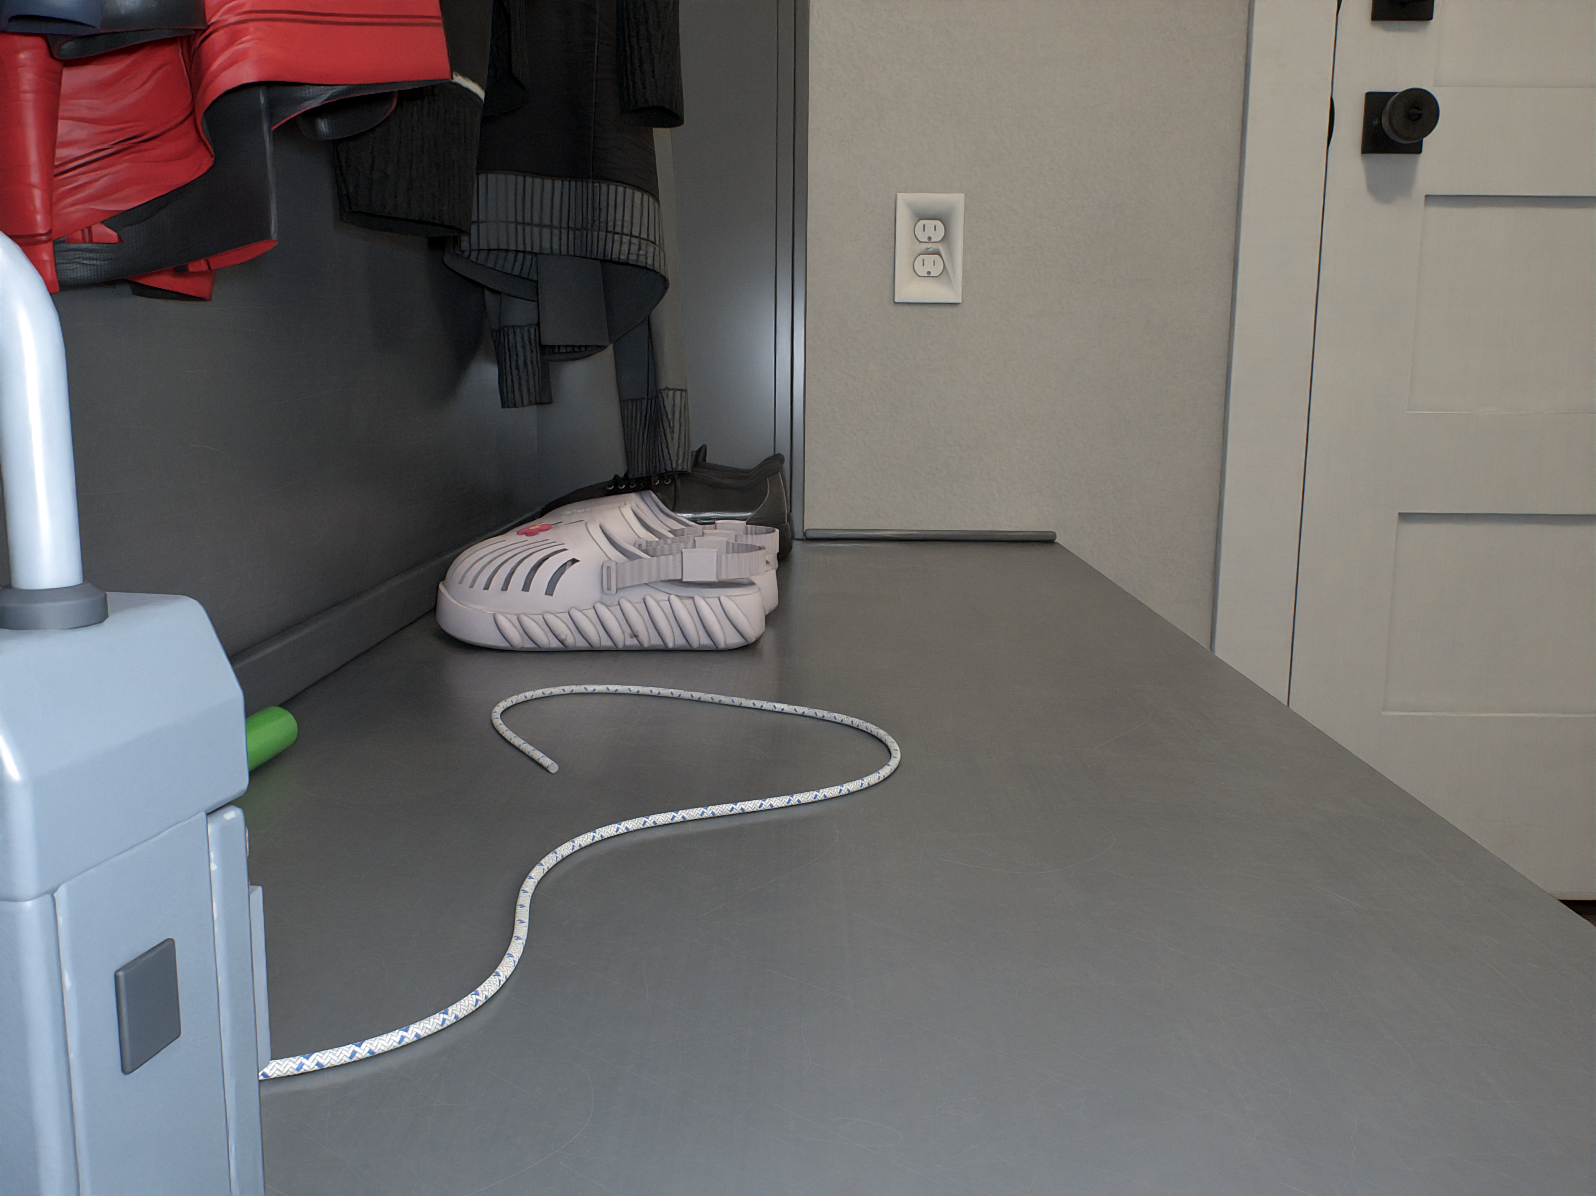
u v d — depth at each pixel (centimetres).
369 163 74.1
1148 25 153.8
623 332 122.6
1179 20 153.7
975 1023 42.7
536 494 160.6
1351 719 166.9
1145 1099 38.3
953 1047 41.1
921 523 163.5
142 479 66.3
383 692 85.0
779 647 99.8
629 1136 36.2
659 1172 34.6
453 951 47.5
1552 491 161.9
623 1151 35.5
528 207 112.4
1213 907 52.1
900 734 76.3
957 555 150.2
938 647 100.3
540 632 96.6
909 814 62.6
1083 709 82.4
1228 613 162.8
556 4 111.0
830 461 162.4
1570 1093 38.8
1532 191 156.3
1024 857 57.2
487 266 117.4
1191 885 54.3
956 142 156.2
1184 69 154.5
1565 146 155.4
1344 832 60.7
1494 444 161.1
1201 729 78.0
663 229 123.9
